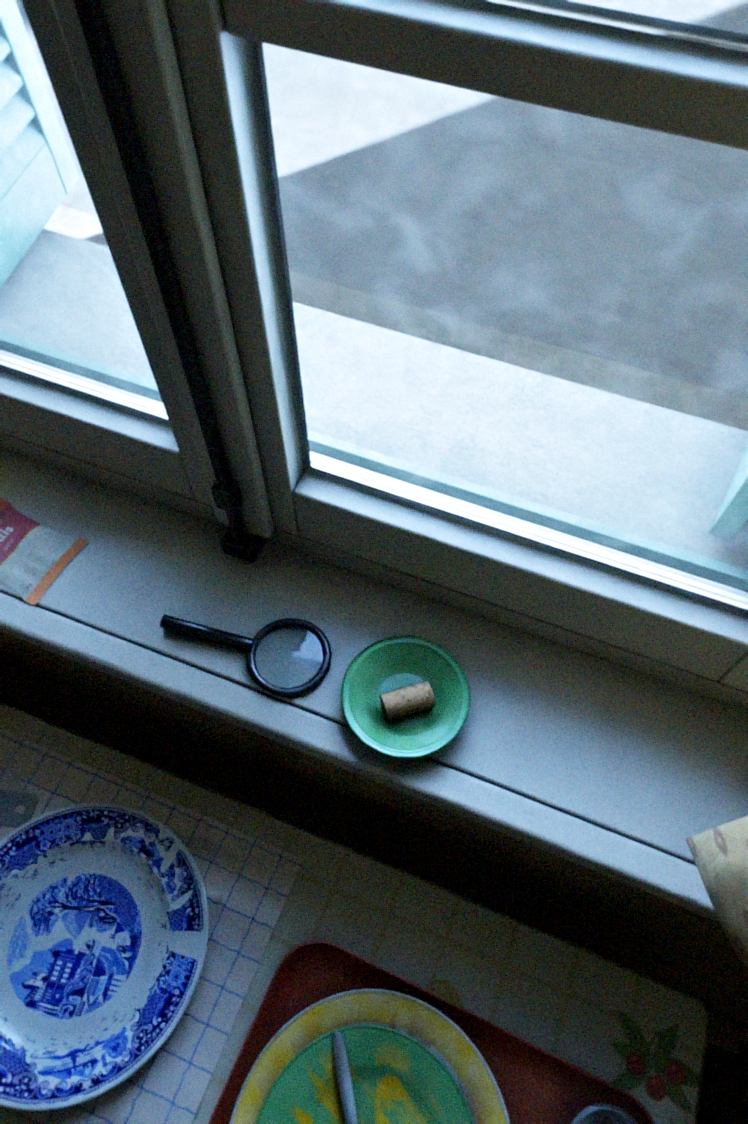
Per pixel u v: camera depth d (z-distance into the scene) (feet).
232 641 2.267
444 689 2.198
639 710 2.211
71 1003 2.374
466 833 2.678
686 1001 2.415
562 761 2.135
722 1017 3.578
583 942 3.482
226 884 2.566
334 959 2.437
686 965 3.042
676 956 2.981
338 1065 2.234
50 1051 2.301
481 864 2.987
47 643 2.315
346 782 2.737
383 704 2.138
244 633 2.324
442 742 2.096
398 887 2.570
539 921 3.484
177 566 2.440
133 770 2.760
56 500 2.565
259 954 2.466
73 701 3.412
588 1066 2.328
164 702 2.798
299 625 2.318
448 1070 2.263
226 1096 2.240
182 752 3.432
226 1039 2.352
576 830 2.043
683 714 2.206
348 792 2.852
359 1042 2.270
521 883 2.990
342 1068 2.230
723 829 1.541
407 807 2.697
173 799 2.710
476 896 3.578
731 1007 3.378
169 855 2.550
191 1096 2.279
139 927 2.479
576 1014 2.394
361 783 2.667
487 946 2.485
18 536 2.469
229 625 2.337
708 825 2.053
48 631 2.324
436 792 2.091
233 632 2.326
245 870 2.591
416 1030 2.306
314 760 2.653
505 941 2.492
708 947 2.672
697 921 2.454
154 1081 2.297
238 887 2.562
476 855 2.895
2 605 2.367
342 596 2.390
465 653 2.296
